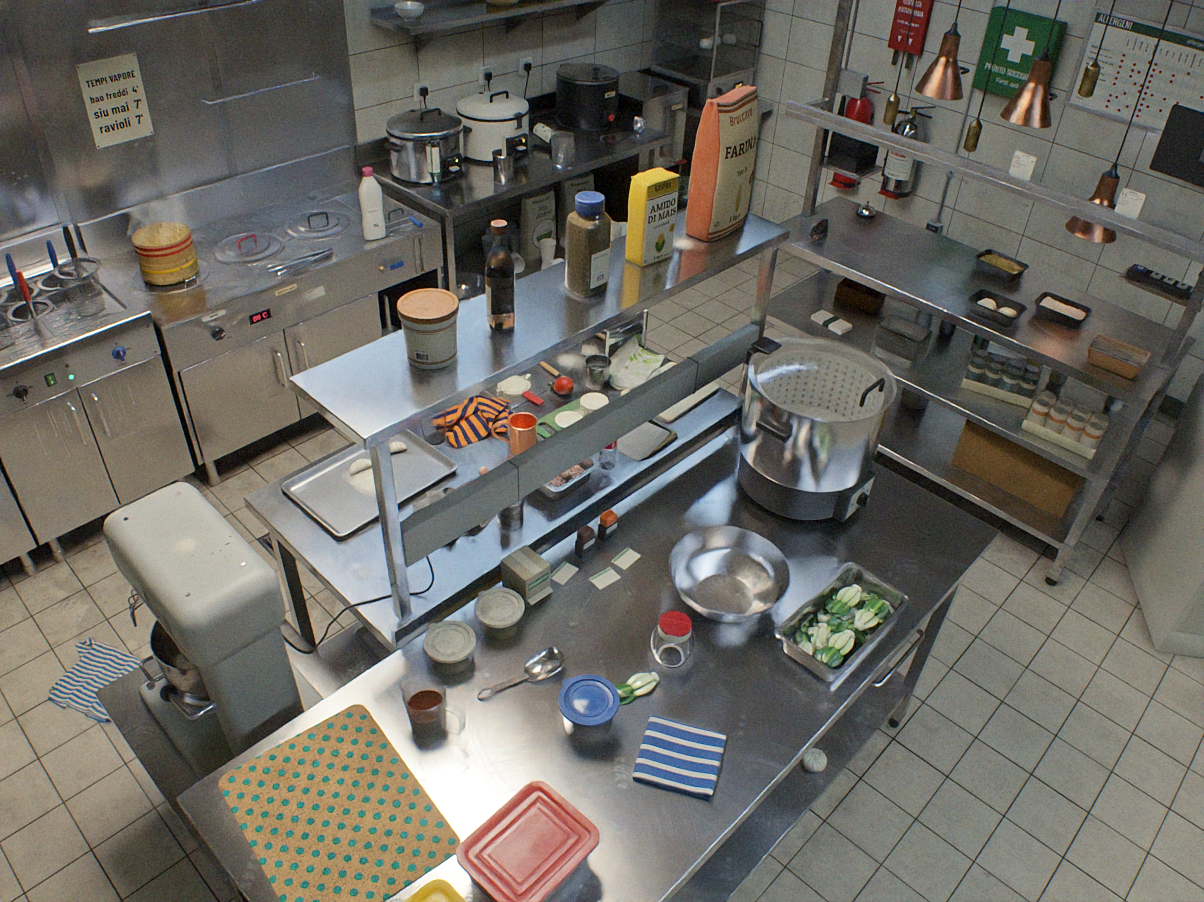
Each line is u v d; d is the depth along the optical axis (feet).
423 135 12.748
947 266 11.606
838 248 11.835
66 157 10.648
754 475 7.660
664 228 7.162
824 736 8.559
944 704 9.761
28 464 9.756
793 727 6.110
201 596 5.622
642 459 8.458
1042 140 14.002
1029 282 11.393
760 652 6.611
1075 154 13.729
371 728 5.940
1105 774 9.099
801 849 8.388
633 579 7.129
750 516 7.765
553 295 6.830
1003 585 11.220
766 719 6.153
